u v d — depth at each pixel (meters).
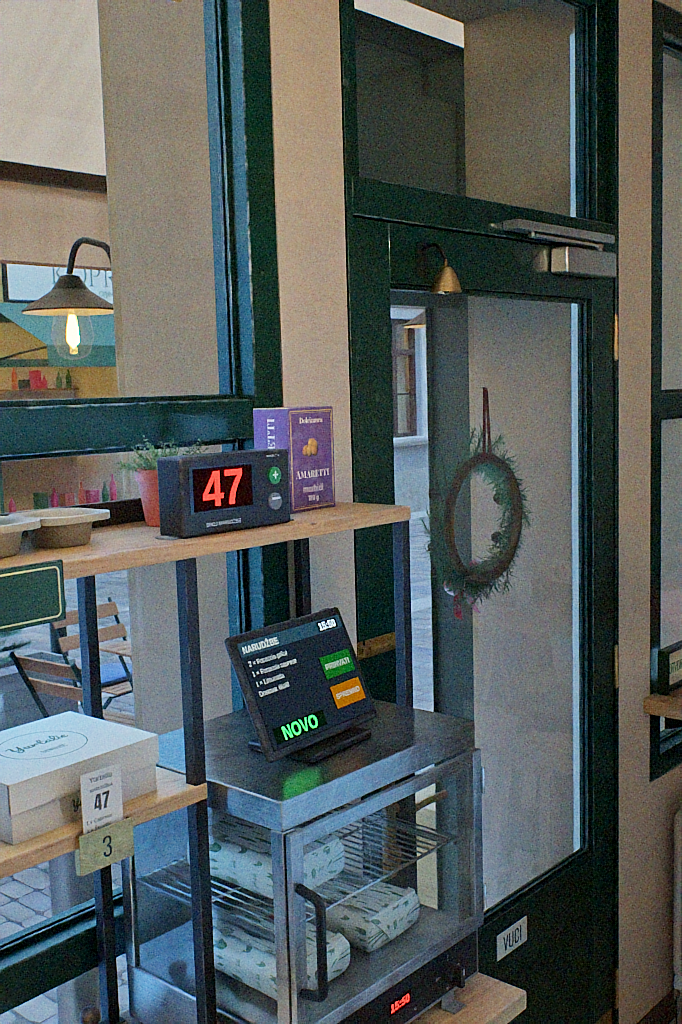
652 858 3.054
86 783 1.299
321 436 1.726
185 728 1.434
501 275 2.342
